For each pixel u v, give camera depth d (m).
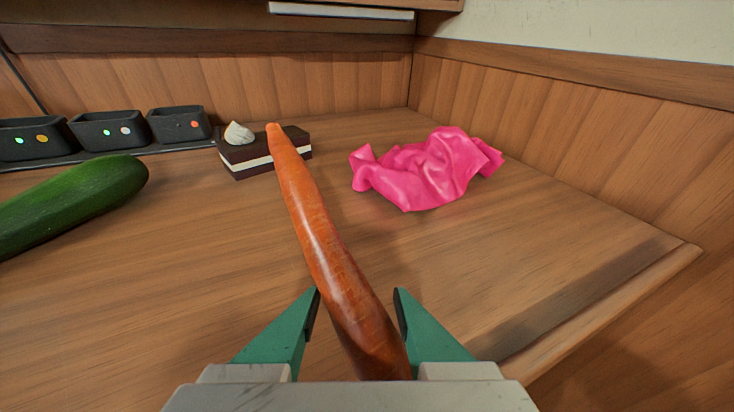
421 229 0.275
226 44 0.446
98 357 0.162
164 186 0.324
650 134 0.283
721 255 0.259
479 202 0.322
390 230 0.272
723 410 0.285
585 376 0.420
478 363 0.085
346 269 0.127
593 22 0.304
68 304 0.191
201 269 0.221
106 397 0.146
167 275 0.215
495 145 0.466
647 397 0.348
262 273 0.220
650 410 0.348
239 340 0.174
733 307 0.261
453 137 0.327
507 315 0.197
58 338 0.171
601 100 0.314
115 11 0.373
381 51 0.570
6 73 0.362
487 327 0.188
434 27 0.529
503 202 0.324
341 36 0.518
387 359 0.112
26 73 0.369
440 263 0.237
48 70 0.377
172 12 0.399
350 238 0.259
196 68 0.449
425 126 0.554
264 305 0.196
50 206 0.229
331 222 0.141
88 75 0.397
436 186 0.318
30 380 0.151
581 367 0.422
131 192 0.280
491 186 0.355
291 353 0.089
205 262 0.227
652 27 0.263
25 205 0.221
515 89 0.407
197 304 0.194
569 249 0.258
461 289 0.214
